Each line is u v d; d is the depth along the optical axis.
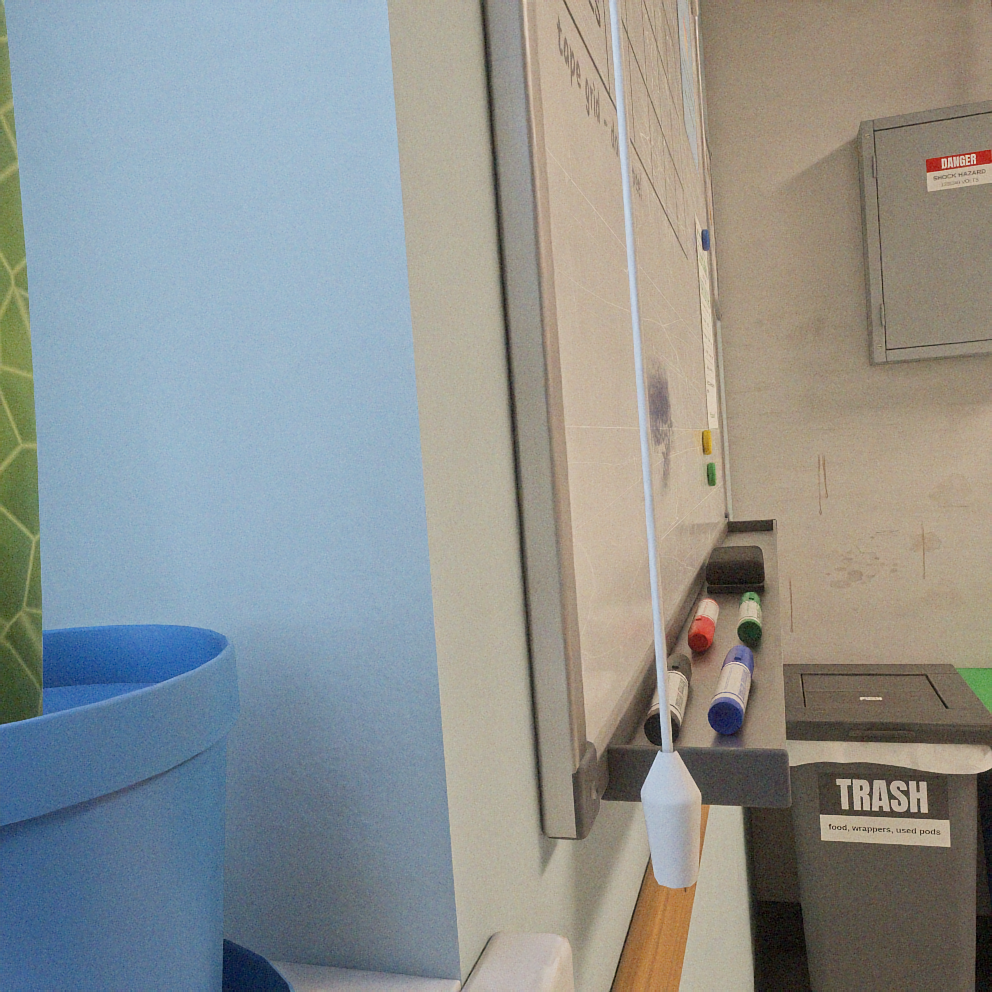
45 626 0.283
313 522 0.254
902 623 1.837
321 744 0.257
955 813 1.480
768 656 0.589
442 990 0.244
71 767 0.153
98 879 0.160
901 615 1.836
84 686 0.243
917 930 1.517
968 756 1.448
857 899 1.540
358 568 0.251
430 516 0.247
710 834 0.993
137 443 0.269
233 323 0.258
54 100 0.271
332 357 0.249
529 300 0.324
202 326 0.261
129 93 0.263
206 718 0.180
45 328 0.277
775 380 1.880
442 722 0.246
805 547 1.882
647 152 0.698
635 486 0.537
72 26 0.267
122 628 0.241
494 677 0.293
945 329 1.707
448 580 0.257
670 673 0.496
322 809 0.258
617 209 0.533
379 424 0.246
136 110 0.263
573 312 0.393
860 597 1.857
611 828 0.463
